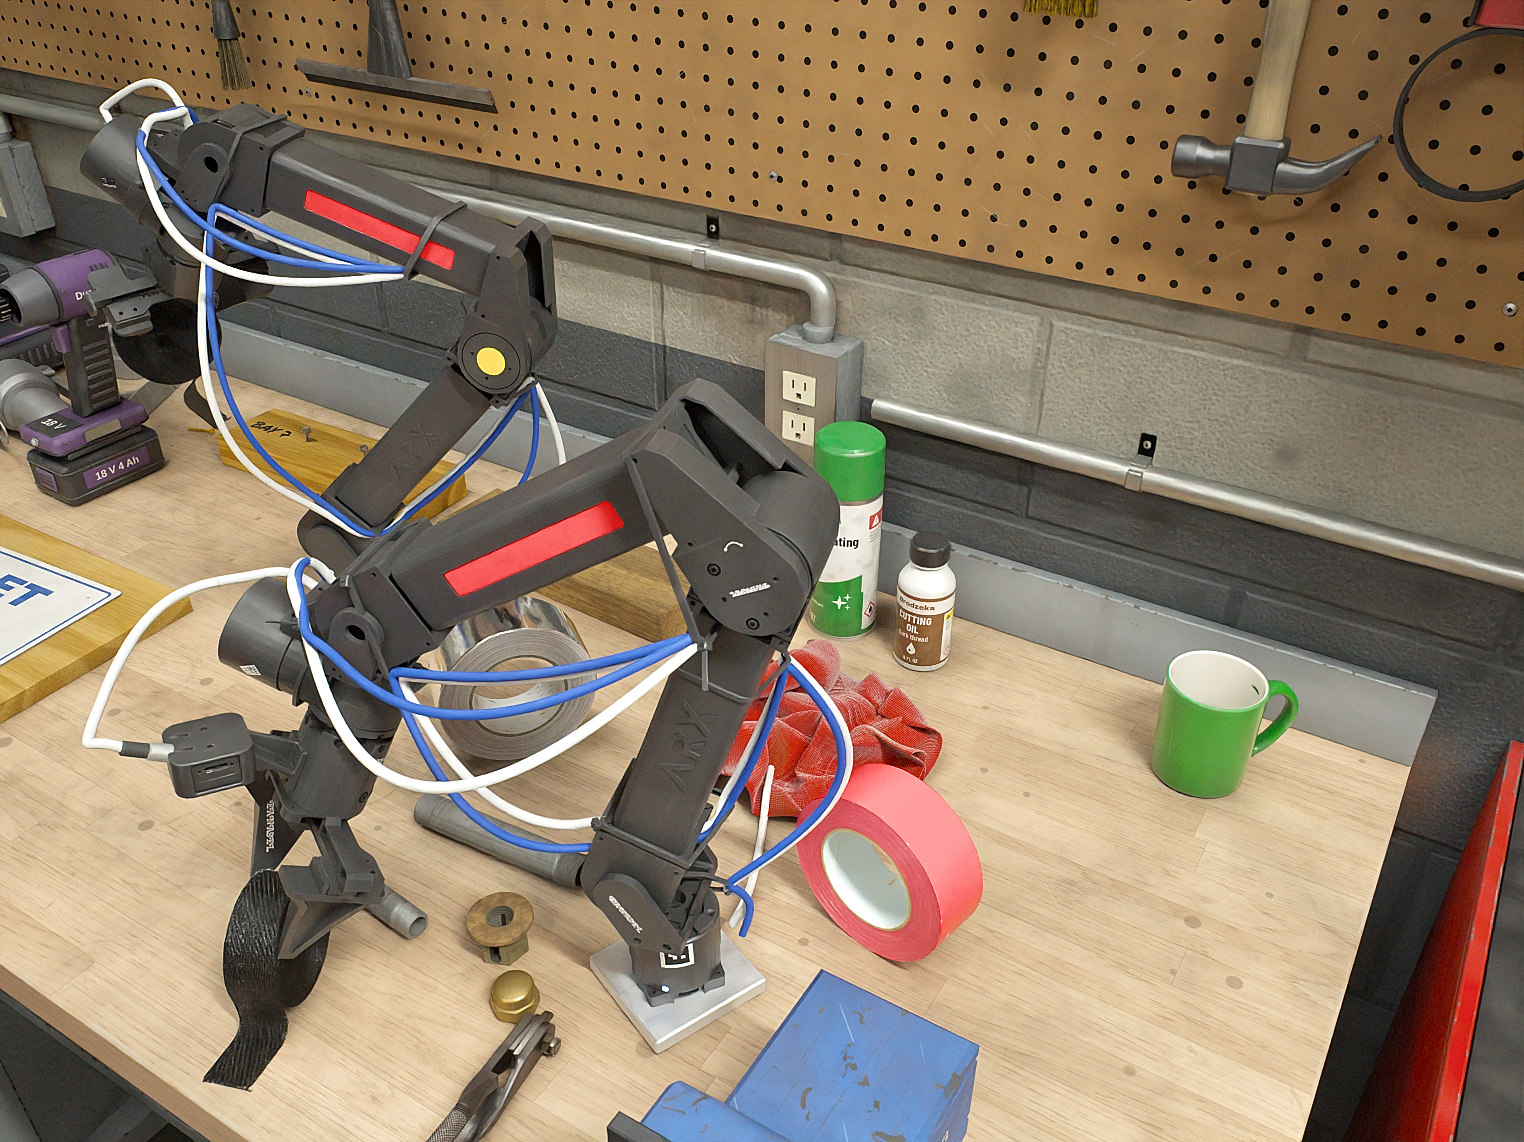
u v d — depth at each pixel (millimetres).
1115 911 952
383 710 803
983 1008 878
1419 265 898
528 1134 798
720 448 705
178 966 905
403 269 996
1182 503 1102
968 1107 734
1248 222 945
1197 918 946
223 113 990
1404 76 850
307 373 1640
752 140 1133
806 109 1091
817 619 1234
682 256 1229
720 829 1021
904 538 1256
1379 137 839
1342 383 985
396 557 739
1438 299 902
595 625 1254
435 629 745
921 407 1181
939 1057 697
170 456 1542
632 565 1274
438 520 1419
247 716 1135
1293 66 840
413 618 738
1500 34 812
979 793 1057
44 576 1284
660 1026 849
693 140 1165
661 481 627
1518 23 758
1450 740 1074
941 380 1171
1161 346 1047
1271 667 1110
